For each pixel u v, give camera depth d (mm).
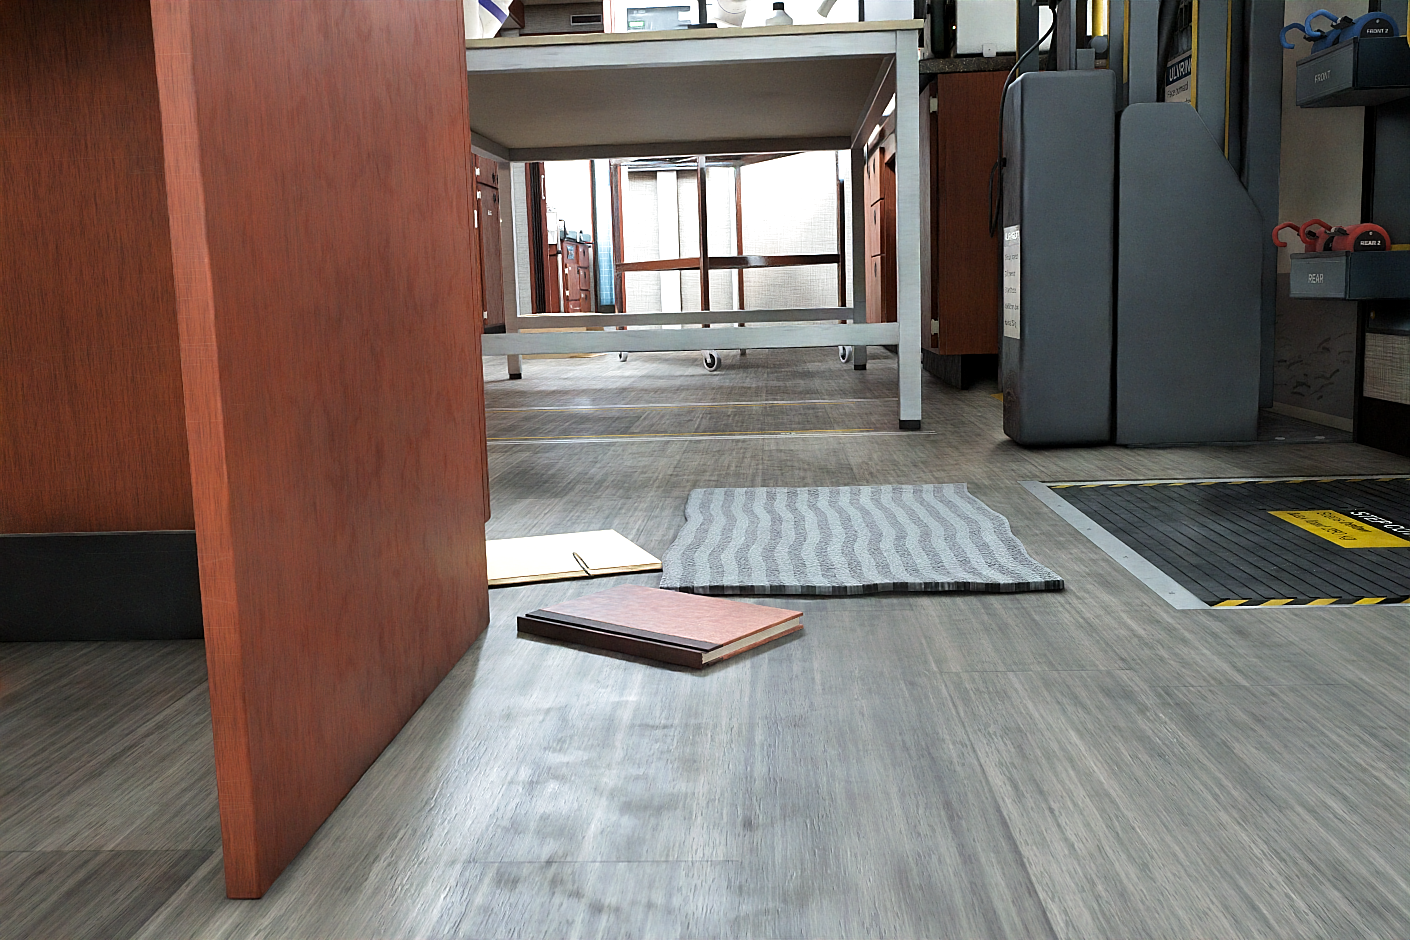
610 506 1821
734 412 3114
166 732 921
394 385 911
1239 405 2243
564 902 647
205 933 626
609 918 629
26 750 892
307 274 745
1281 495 1762
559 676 1026
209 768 847
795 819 738
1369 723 865
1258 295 2216
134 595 1168
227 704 645
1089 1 3422
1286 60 2596
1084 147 2191
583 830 732
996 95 3427
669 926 619
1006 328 2369
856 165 4370
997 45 3449
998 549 1409
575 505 1838
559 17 8345
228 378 634
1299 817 720
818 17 5947
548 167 11261
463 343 1117
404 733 903
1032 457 2184
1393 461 2017
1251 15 2268
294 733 709
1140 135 2190
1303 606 1179
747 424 2837
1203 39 2235
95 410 1189
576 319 4502
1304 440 2250
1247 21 2285
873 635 1117
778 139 4375
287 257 715
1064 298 2227
